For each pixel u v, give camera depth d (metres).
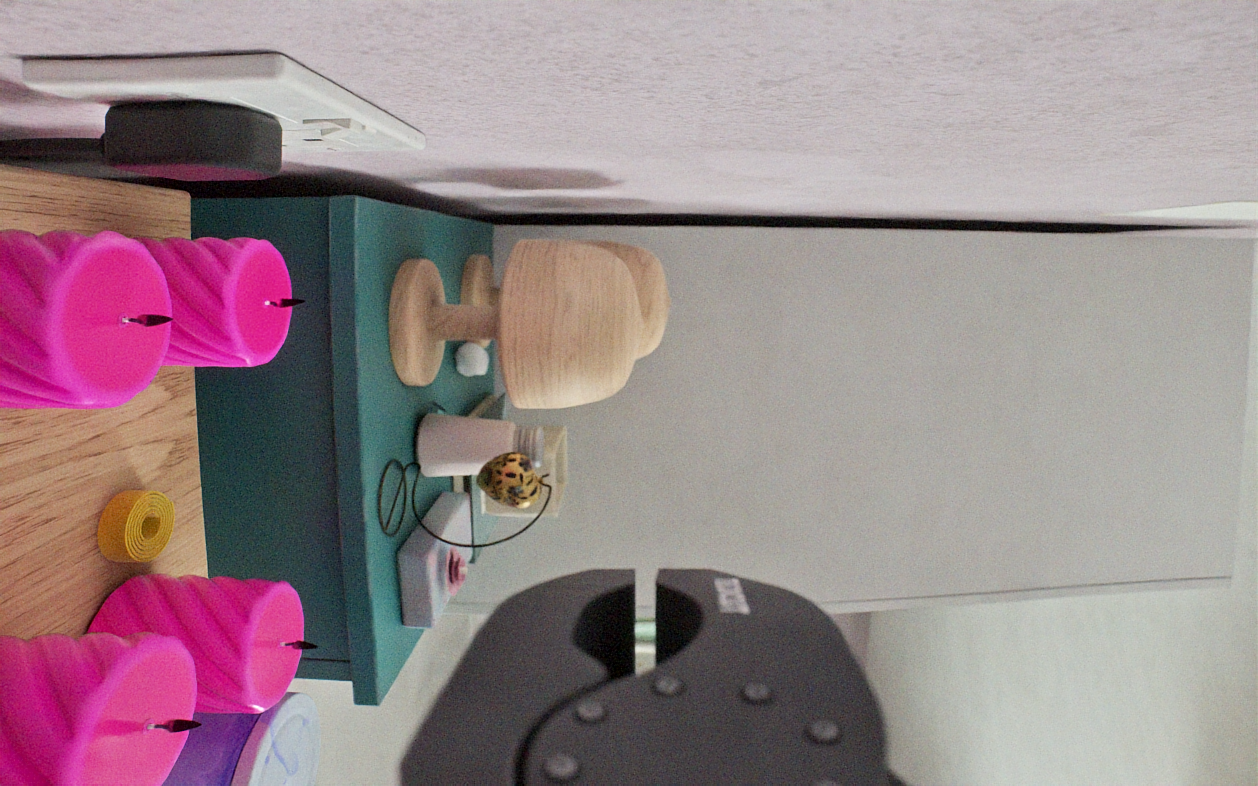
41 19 0.165
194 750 0.366
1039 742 2.175
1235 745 1.437
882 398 0.988
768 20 0.178
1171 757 1.610
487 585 0.985
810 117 0.303
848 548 0.997
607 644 0.141
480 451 0.601
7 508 0.299
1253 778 1.399
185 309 0.338
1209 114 0.261
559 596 0.136
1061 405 0.996
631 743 0.083
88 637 0.276
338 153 0.403
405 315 0.544
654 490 0.985
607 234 0.967
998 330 0.988
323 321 0.493
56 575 0.324
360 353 0.486
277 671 0.367
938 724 2.979
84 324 0.241
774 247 0.974
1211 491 1.010
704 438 0.983
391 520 0.539
